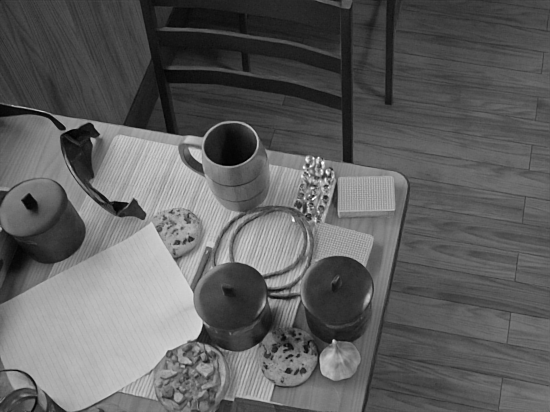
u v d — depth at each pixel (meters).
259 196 1.333
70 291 1.287
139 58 2.250
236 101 2.404
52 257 1.297
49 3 1.747
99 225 1.345
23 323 1.262
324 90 1.649
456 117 2.374
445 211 2.222
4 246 1.288
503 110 2.386
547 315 2.074
